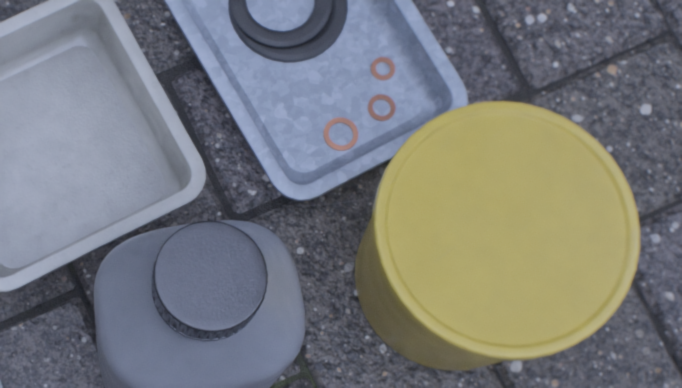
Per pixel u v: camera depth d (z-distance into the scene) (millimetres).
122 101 801
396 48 812
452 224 672
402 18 799
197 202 795
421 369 776
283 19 815
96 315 645
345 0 815
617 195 677
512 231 672
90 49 808
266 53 806
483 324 661
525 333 661
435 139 681
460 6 827
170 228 647
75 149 794
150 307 615
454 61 819
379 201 672
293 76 808
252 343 620
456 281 666
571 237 672
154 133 791
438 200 674
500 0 827
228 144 804
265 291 577
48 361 772
